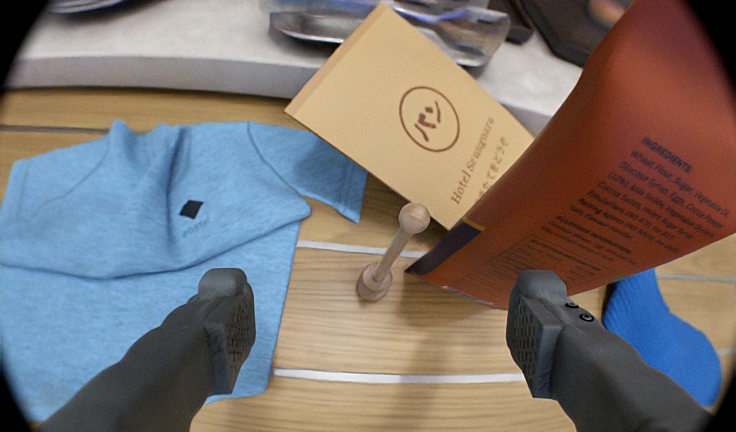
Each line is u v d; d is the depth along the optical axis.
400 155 0.195
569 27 0.355
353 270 0.209
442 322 0.203
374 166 0.186
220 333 0.069
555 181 0.075
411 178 0.196
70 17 0.222
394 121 0.197
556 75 0.293
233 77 0.236
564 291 0.087
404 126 0.199
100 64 0.212
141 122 0.236
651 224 0.070
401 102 0.201
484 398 0.184
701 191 0.057
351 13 0.220
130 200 0.172
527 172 0.083
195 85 0.242
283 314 0.188
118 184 0.199
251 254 0.198
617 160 0.062
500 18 0.210
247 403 0.161
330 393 0.172
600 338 0.060
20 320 0.147
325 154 0.247
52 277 0.164
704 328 0.239
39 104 0.228
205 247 0.184
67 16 0.223
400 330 0.196
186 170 0.219
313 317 0.191
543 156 0.076
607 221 0.076
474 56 0.259
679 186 0.059
